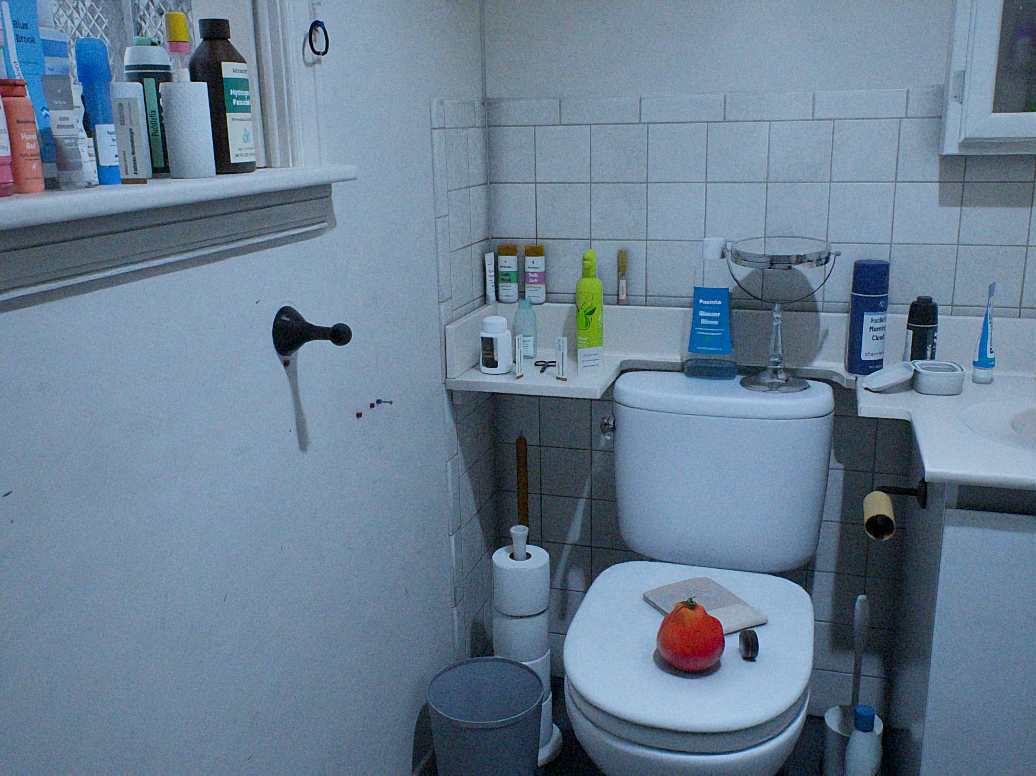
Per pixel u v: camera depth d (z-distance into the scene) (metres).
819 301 1.852
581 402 2.047
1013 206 1.713
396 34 1.553
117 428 0.984
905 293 1.802
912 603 1.678
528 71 1.912
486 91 1.947
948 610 1.368
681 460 1.760
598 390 1.738
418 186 1.670
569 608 2.180
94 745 0.978
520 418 2.098
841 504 1.938
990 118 1.597
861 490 1.919
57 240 0.873
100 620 0.976
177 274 1.061
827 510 1.949
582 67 1.880
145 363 1.019
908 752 1.605
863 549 1.948
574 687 1.408
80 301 0.925
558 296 2.003
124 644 1.013
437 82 1.724
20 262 0.839
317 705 1.427
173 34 1.169
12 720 0.874
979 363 1.698
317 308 1.360
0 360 0.839
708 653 1.379
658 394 1.754
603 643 1.494
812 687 2.055
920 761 1.444
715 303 1.780
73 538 0.934
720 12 1.782
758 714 1.317
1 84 0.851
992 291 1.679
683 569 1.732
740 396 1.720
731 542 1.776
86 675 0.962
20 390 0.861
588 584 2.151
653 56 1.836
